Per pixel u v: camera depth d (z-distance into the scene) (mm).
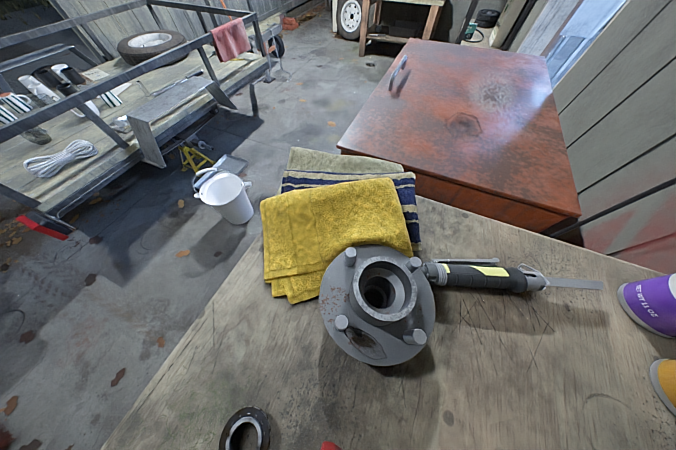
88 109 896
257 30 1522
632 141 424
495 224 312
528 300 253
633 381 209
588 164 504
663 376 202
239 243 1303
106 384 926
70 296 1134
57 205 912
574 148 566
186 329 1043
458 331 235
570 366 217
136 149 1106
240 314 247
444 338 232
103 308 1100
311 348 227
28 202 836
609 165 452
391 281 206
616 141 457
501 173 408
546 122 500
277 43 2690
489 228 308
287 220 270
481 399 203
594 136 518
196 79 1190
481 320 241
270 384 211
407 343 195
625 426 192
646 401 201
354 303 191
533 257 283
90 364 967
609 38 593
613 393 205
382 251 246
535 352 224
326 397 205
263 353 225
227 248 1285
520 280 236
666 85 401
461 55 718
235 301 255
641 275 268
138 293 1141
